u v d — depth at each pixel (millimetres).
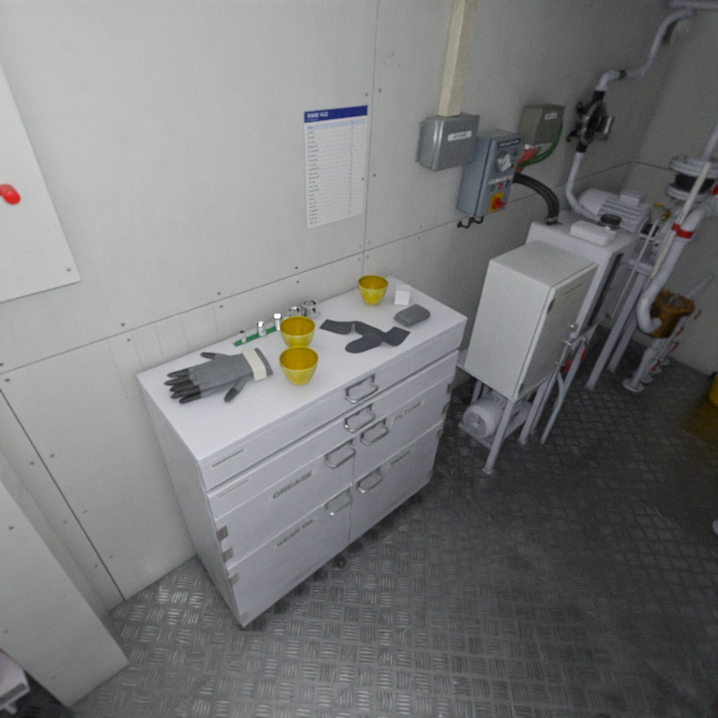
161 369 1194
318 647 1522
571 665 1515
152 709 1370
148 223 1019
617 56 1983
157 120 930
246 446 1054
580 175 2313
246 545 1265
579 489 2077
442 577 1728
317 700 1407
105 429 1209
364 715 1383
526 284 1589
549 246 1785
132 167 942
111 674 1421
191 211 1071
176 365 1210
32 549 999
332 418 1233
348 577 1712
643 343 3014
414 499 1995
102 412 1178
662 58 2273
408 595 1670
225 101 999
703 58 2267
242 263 1235
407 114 1359
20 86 769
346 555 1779
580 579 1747
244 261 1236
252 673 1455
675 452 2282
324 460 1316
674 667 1524
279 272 1335
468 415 2244
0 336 935
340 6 1064
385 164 1400
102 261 995
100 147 888
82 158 877
